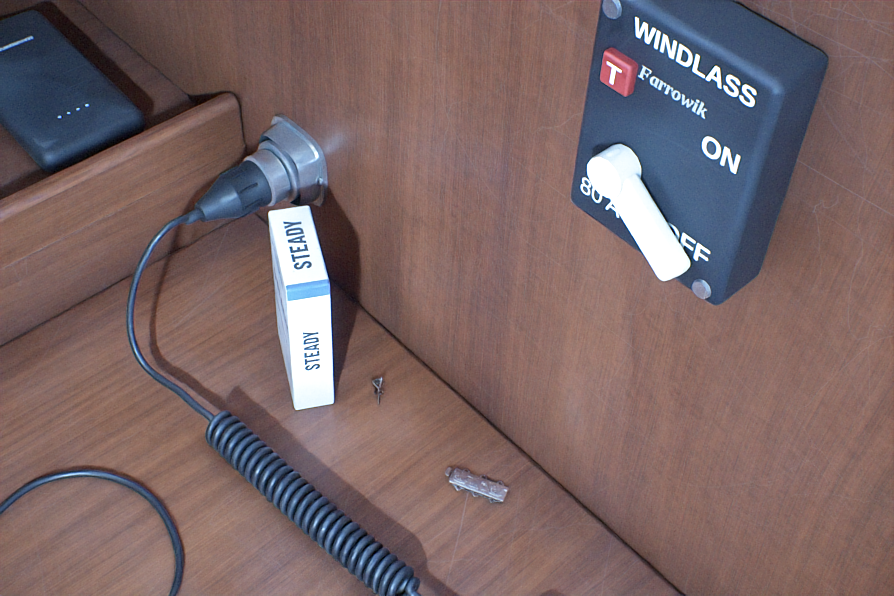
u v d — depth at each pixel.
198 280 0.724
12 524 0.605
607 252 0.516
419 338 0.683
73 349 0.683
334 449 0.645
